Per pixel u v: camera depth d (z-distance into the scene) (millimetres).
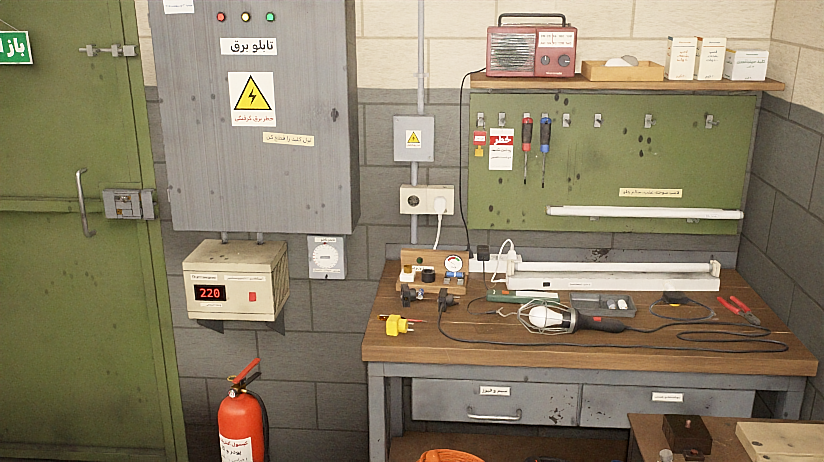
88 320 2626
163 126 2135
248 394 2510
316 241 2357
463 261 2213
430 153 2242
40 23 2295
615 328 1891
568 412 1887
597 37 2144
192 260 2248
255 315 2279
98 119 2381
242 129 2120
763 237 2131
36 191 2479
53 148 2425
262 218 2205
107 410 2744
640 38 2136
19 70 2348
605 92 2193
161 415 2687
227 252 2313
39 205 2453
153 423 2748
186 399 2652
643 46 2143
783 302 1990
